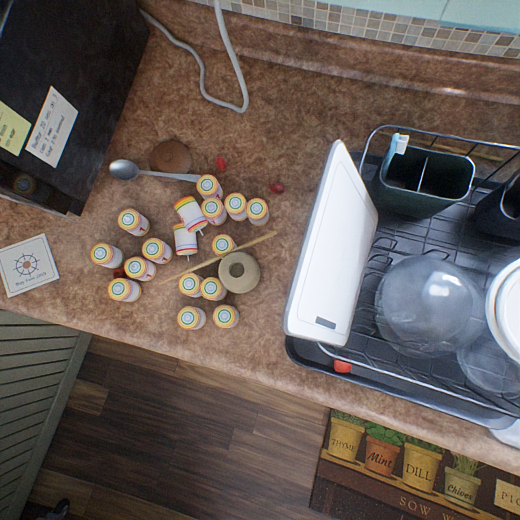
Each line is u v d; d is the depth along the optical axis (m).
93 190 0.854
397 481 1.545
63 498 1.648
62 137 0.703
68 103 0.694
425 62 0.770
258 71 0.863
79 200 0.797
